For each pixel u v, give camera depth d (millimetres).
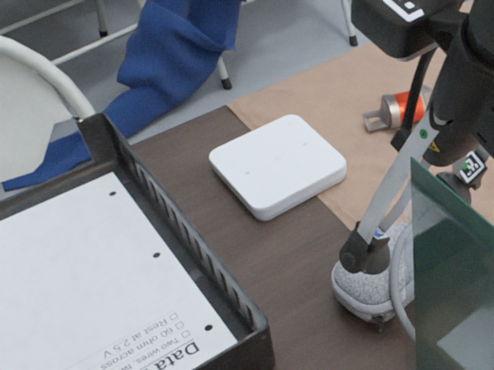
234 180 716
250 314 585
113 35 1892
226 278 591
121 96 1873
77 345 598
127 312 622
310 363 594
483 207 723
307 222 706
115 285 643
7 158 955
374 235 482
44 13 2015
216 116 821
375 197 447
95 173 746
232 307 623
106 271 654
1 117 942
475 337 393
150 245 676
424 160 444
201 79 1992
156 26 1825
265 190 706
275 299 640
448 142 401
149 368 583
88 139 727
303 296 642
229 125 810
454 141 400
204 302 631
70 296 633
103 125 729
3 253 667
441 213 353
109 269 655
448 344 430
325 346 606
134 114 1892
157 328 611
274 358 581
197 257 651
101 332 607
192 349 597
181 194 731
